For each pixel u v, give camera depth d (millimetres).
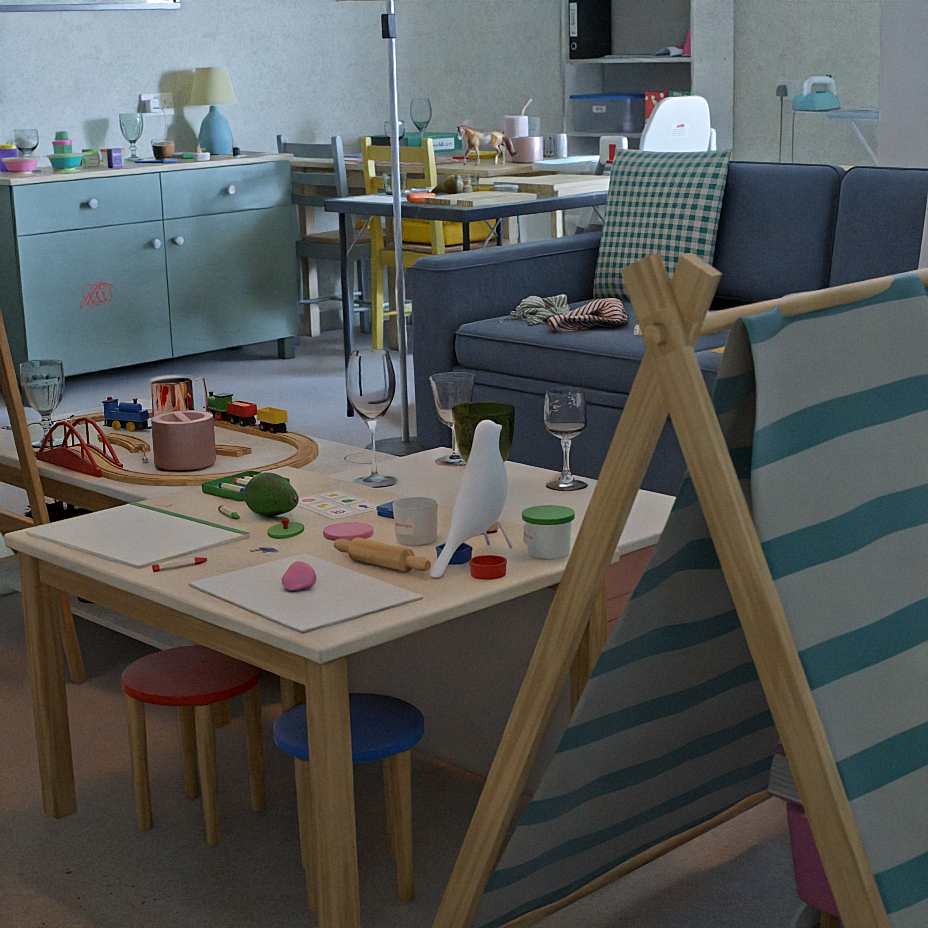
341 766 2216
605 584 2531
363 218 7478
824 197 4605
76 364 6084
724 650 2154
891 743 1799
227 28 6830
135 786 2723
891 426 1896
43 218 5902
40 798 2867
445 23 7631
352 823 2246
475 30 7764
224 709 3146
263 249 6580
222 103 6623
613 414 4377
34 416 5867
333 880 2242
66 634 3346
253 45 6931
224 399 3666
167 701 2614
